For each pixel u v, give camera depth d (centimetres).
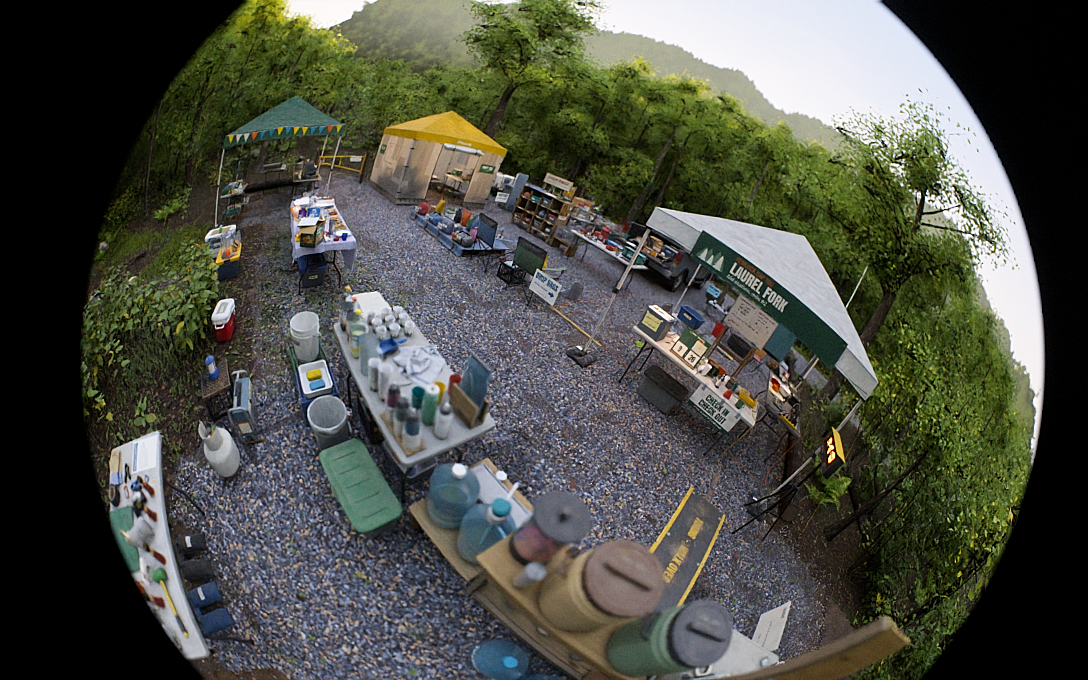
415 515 152.2
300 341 177.9
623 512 245.5
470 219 654.4
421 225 592.1
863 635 17.2
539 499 107.0
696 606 77.9
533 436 279.6
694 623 69.7
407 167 613.4
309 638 66.6
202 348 133.8
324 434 157.3
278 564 92.5
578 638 92.4
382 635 97.8
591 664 86.5
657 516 253.1
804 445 498.7
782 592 199.8
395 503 149.2
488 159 769.2
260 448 140.5
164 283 126.8
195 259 190.9
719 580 206.9
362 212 556.7
